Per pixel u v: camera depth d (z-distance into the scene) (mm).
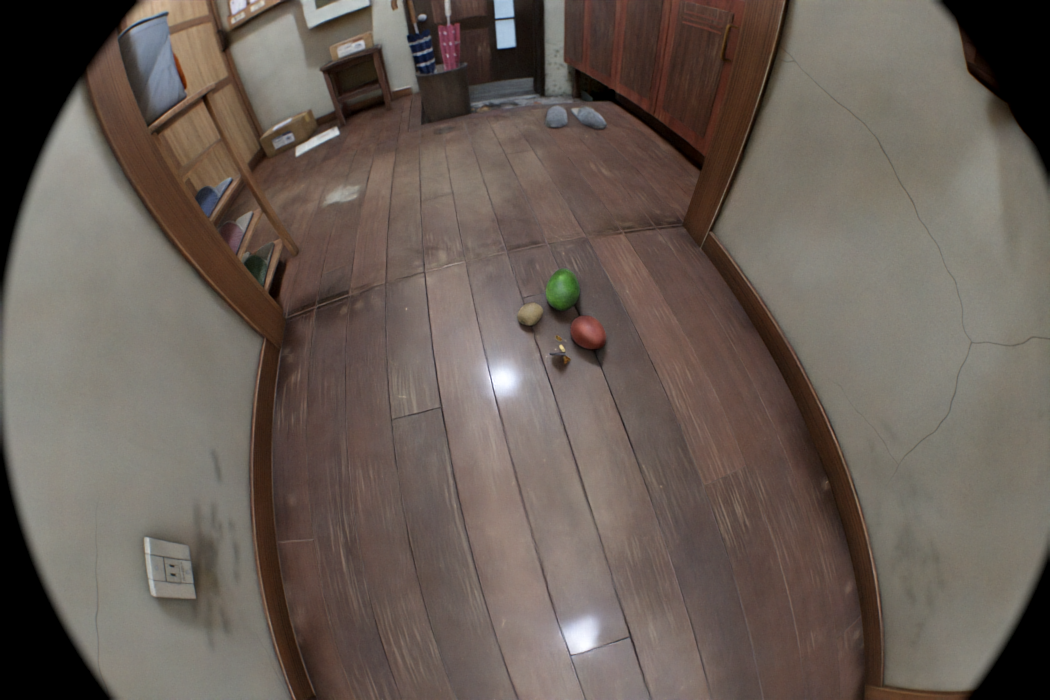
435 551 474
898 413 325
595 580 451
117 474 157
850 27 134
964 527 152
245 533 392
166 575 173
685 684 346
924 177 176
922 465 269
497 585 450
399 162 1041
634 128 1150
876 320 351
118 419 182
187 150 682
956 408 204
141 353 245
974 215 113
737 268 672
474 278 735
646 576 449
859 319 387
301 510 492
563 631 412
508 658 389
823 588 391
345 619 403
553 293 635
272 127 1270
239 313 518
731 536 468
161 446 261
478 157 1015
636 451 549
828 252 417
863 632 310
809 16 185
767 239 559
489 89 1739
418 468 539
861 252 347
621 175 944
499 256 766
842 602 364
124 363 206
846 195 335
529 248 777
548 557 471
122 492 158
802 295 511
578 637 406
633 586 443
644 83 989
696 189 710
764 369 616
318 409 589
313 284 755
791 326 561
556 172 949
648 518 494
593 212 844
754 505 490
